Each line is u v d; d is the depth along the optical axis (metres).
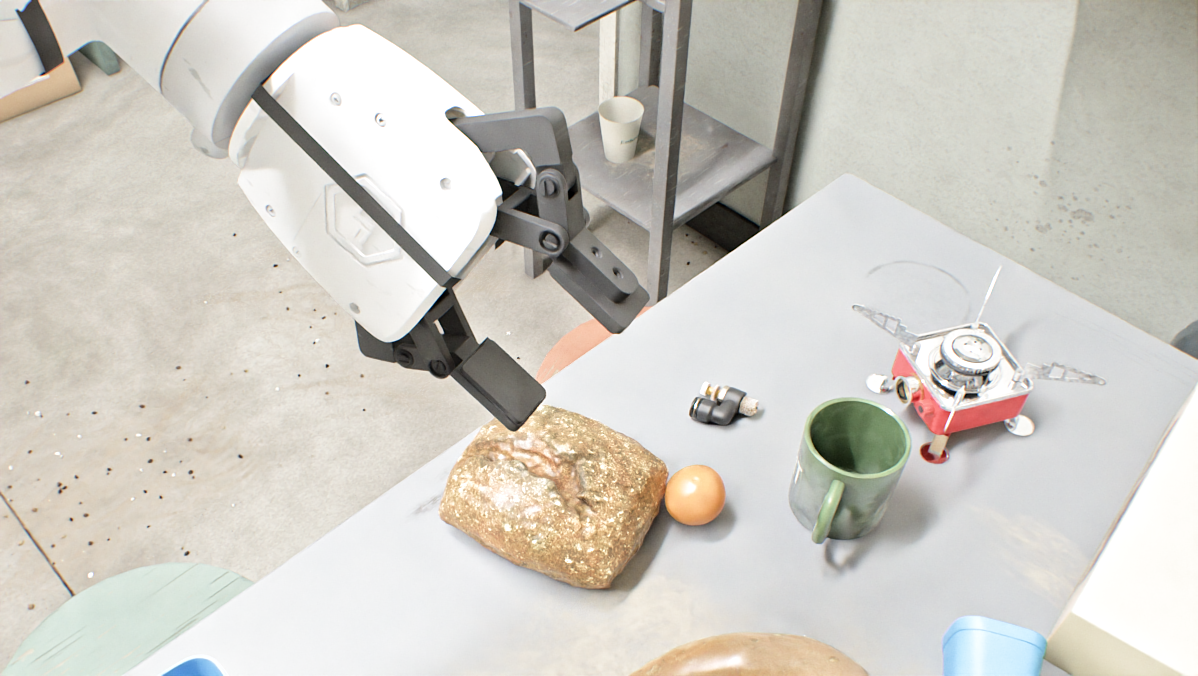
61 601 1.651
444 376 0.465
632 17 1.998
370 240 0.421
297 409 1.901
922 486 0.873
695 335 0.991
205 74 0.397
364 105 0.389
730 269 1.050
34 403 1.923
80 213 2.279
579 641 0.786
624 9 2.002
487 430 0.831
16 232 2.241
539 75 2.596
